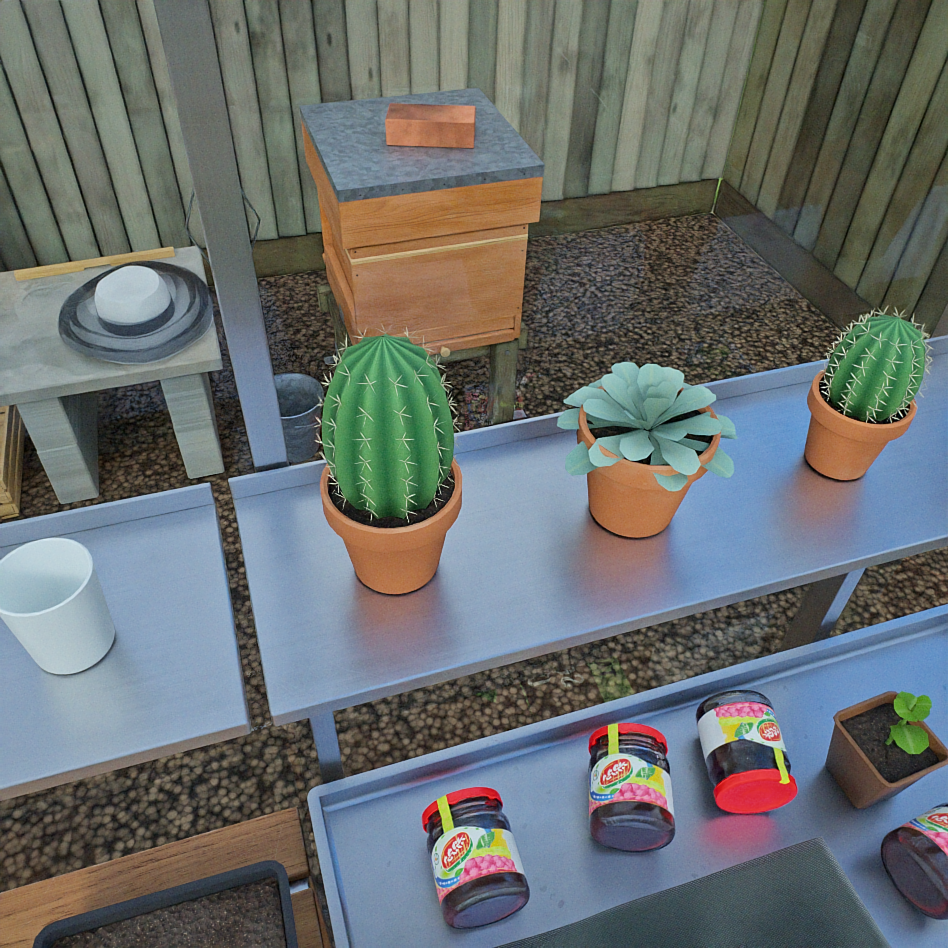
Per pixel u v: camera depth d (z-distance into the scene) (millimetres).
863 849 899
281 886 808
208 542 570
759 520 594
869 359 553
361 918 841
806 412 679
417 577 530
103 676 495
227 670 500
